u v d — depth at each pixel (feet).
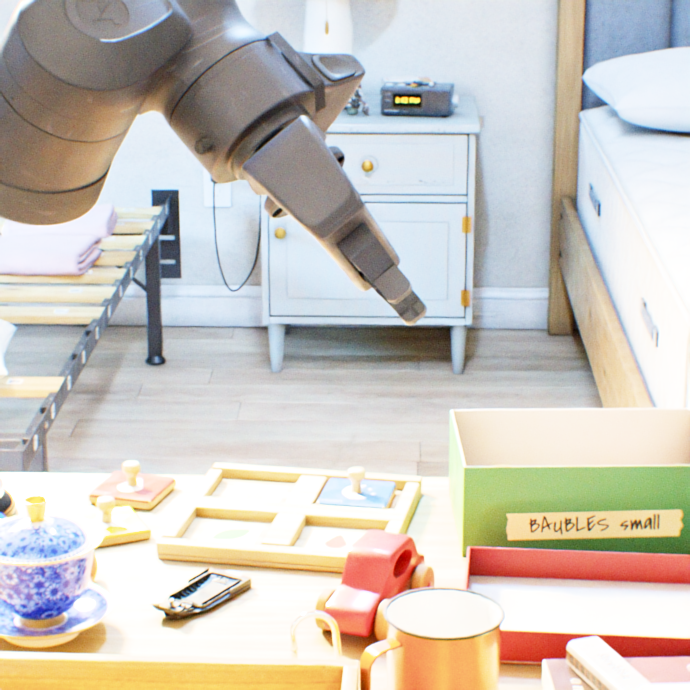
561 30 15.132
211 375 14.854
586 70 15.266
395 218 14.417
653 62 13.877
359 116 14.496
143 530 5.358
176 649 4.694
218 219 15.913
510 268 15.955
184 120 3.919
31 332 15.997
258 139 3.881
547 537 5.232
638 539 5.240
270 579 5.107
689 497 5.206
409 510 5.473
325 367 15.032
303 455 13.065
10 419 13.810
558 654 4.588
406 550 4.897
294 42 15.449
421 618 4.433
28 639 4.616
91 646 4.711
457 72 15.477
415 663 4.215
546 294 15.981
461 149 14.241
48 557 4.614
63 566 4.622
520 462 5.687
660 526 5.228
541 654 4.593
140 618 4.869
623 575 5.059
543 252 15.904
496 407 14.065
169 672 4.255
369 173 14.311
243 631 4.794
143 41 3.741
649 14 15.065
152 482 5.715
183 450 13.165
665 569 5.041
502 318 16.040
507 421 5.648
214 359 15.243
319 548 5.261
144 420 13.790
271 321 14.708
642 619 4.837
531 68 15.447
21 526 4.682
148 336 15.049
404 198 14.381
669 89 13.481
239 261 16.016
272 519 5.449
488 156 15.676
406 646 4.220
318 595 5.006
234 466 5.802
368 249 3.718
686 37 15.126
